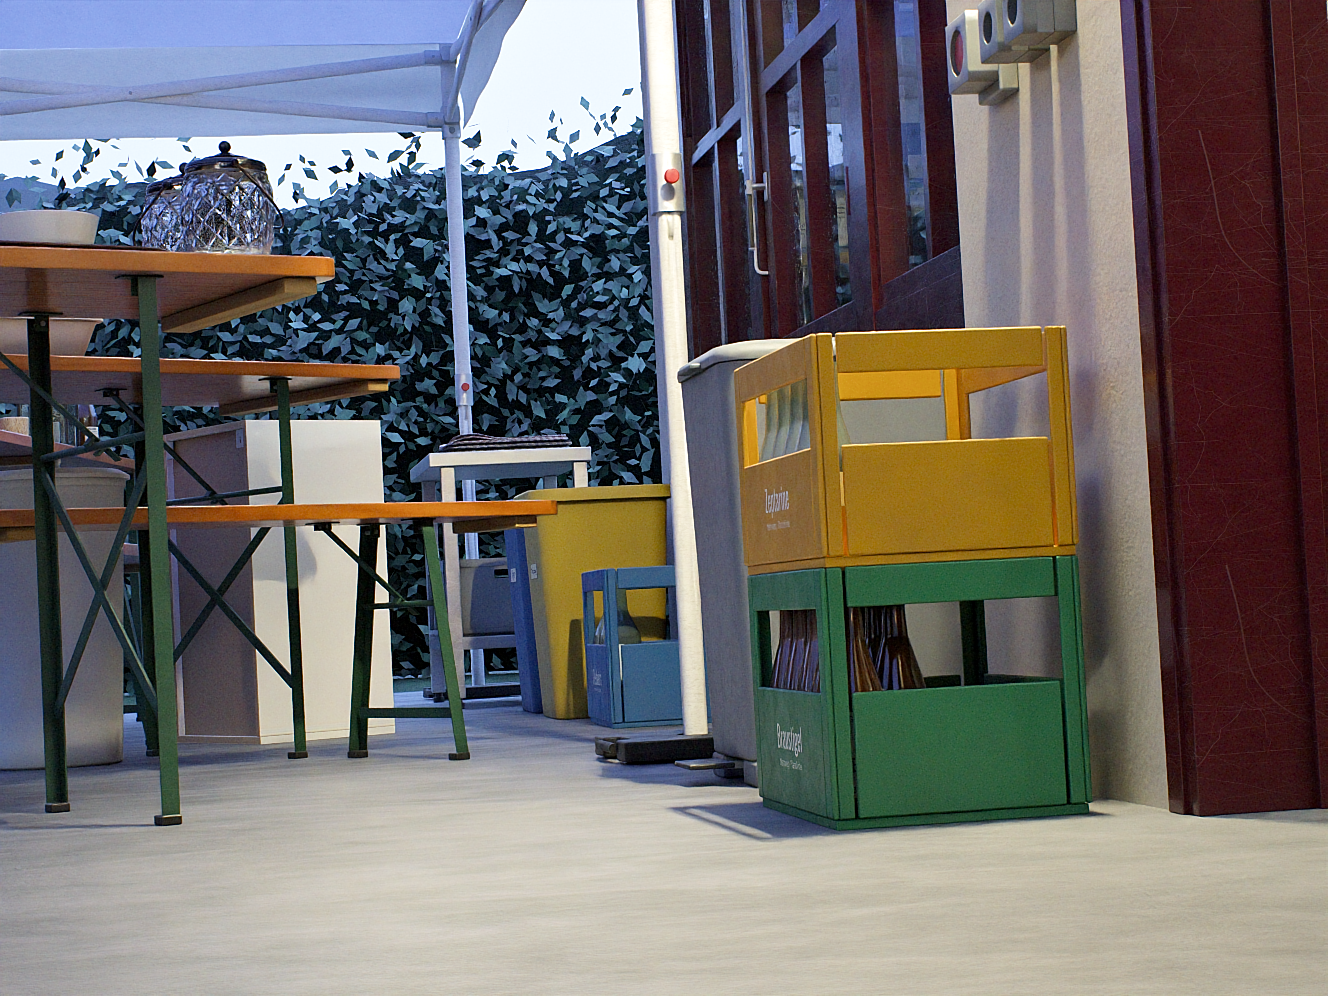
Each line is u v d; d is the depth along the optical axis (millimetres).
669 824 2992
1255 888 2084
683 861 2551
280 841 3043
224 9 7832
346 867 2675
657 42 4345
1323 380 2786
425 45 8164
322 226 11527
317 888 2478
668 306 4328
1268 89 2793
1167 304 2761
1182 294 2763
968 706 2821
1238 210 2779
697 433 3707
